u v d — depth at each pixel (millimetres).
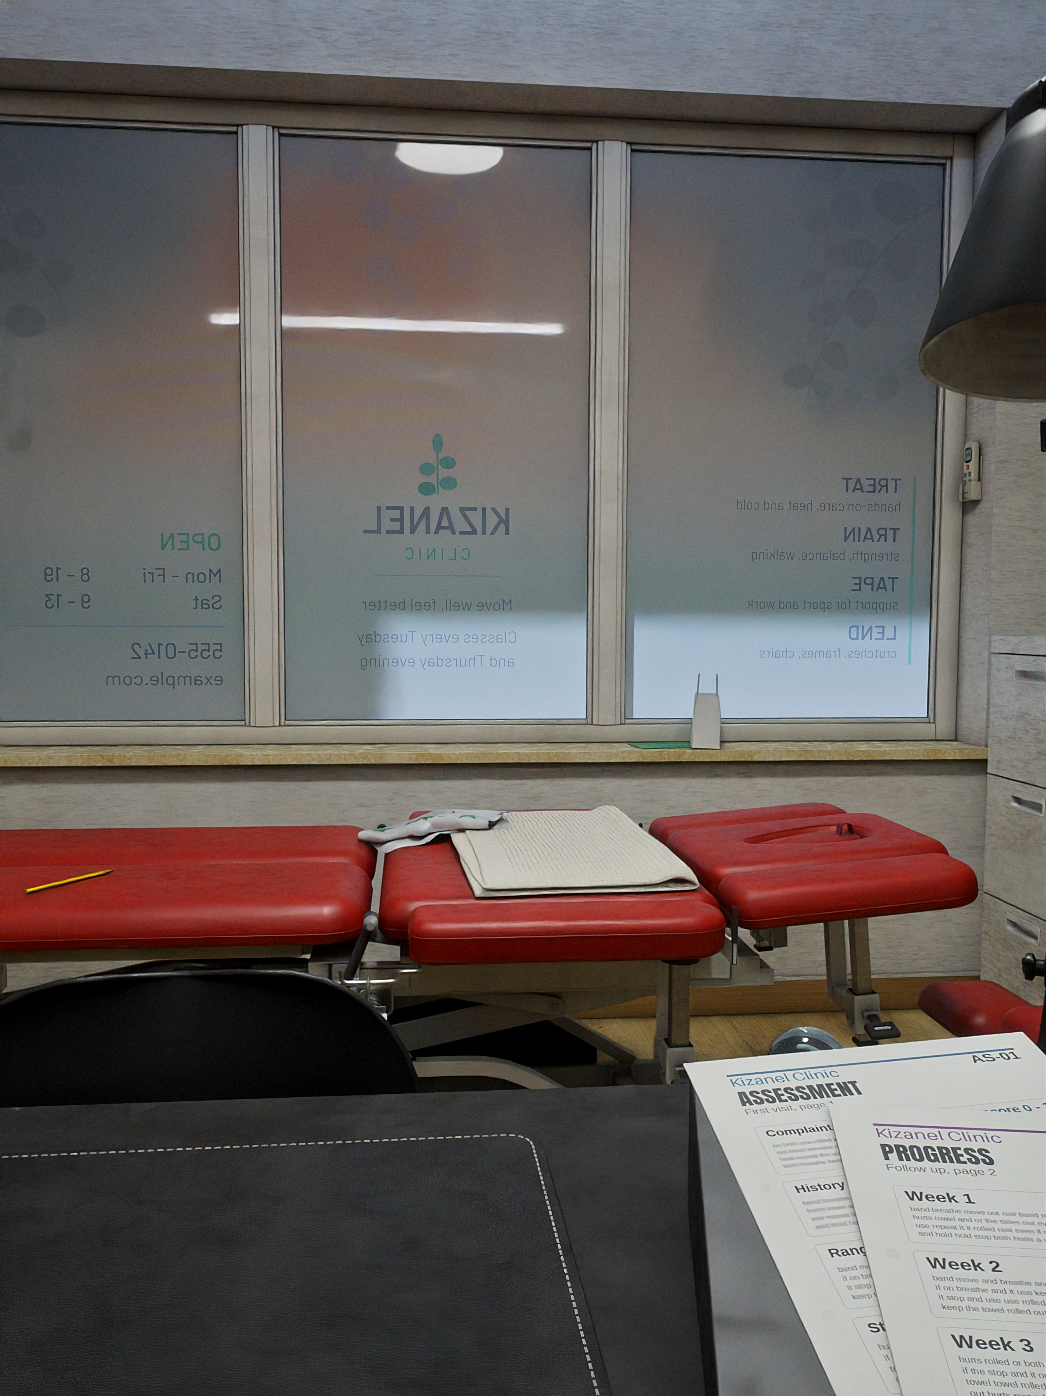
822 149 3189
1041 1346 475
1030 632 3171
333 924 1752
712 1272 520
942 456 3296
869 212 3240
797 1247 532
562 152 3146
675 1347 551
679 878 1842
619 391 3183
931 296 3275
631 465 3227
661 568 3257
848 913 1825
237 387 3109
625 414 3199
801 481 3277
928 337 487
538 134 3111
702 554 3265
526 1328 560
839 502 3293
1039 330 539
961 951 3220
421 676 3214
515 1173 716
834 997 2016
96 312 3059
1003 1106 629
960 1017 2195
